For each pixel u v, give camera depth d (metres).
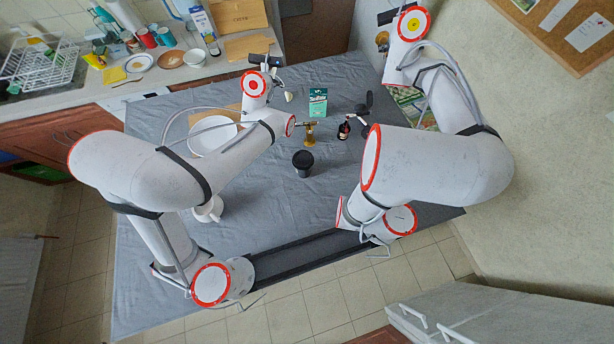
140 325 0.734
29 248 1.493
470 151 0.278
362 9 1.738
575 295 1.013
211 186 0.375
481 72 1.163
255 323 1.477
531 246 1.157
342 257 0.828
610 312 0.682
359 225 0.624
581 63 0.779
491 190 0.281
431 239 1.715
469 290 1.253
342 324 1.474
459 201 0.297
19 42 1.319
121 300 0.767
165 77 1.251
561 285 1.062
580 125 0.838
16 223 1.532
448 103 0.426
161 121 1.113
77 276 1.604
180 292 0.778
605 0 0.686
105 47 1.324
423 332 0.965
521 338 0.709
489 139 0.321
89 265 1.637
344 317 1.491
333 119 1.115
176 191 0.335
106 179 0.330
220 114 1.126
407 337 1.173
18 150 1.394
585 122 0.821
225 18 1.342
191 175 0.349
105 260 1.652
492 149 0.285
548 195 1.013
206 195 0.366
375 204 0.420
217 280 0.586
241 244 0.849
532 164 1.044
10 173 1.562
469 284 1.345
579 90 0.813
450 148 0.280
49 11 1.238
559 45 0.823
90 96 1.190
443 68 0.492
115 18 1.364
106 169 0.328
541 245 1.105
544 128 0.956
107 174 0.328
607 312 0.687
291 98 1.169
